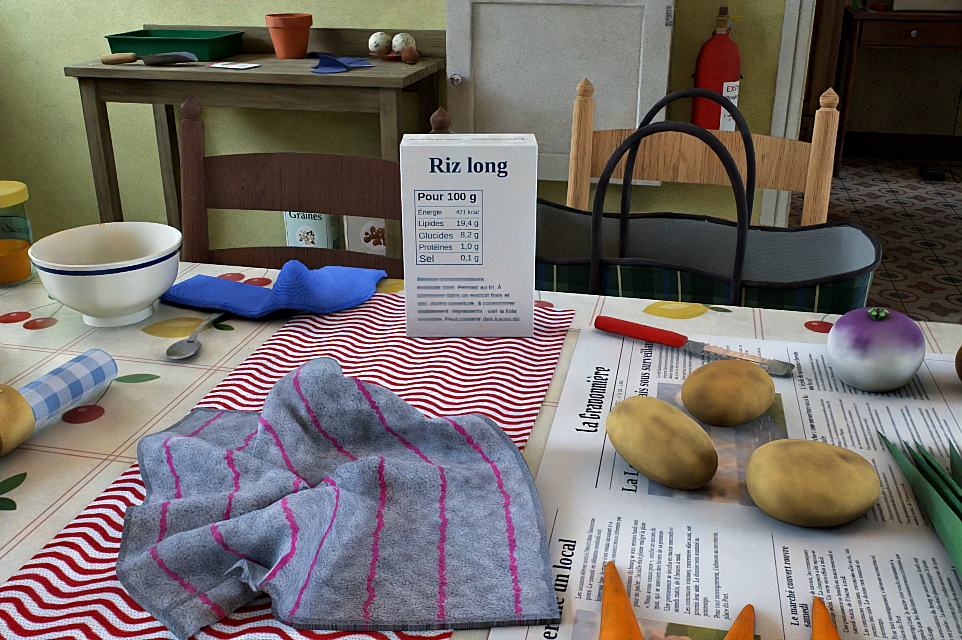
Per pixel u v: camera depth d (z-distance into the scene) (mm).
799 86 2357
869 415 710
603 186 976
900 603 511
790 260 1169
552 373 780
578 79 2305
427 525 573
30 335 859
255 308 894
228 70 2300
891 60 4708
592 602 513
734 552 554
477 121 2403
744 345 831
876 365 724
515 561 540
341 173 1149
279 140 2741
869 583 527
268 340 843
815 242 1150
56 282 833
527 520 569
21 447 672
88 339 850
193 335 836
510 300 833
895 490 615
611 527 577
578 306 922
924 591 521
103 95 2408
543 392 747
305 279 909
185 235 1182
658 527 577
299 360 804
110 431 693
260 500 568
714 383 671
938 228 3719
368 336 851
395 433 650
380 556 542
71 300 842
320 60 2296
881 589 522
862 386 741
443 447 649
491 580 524
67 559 549
